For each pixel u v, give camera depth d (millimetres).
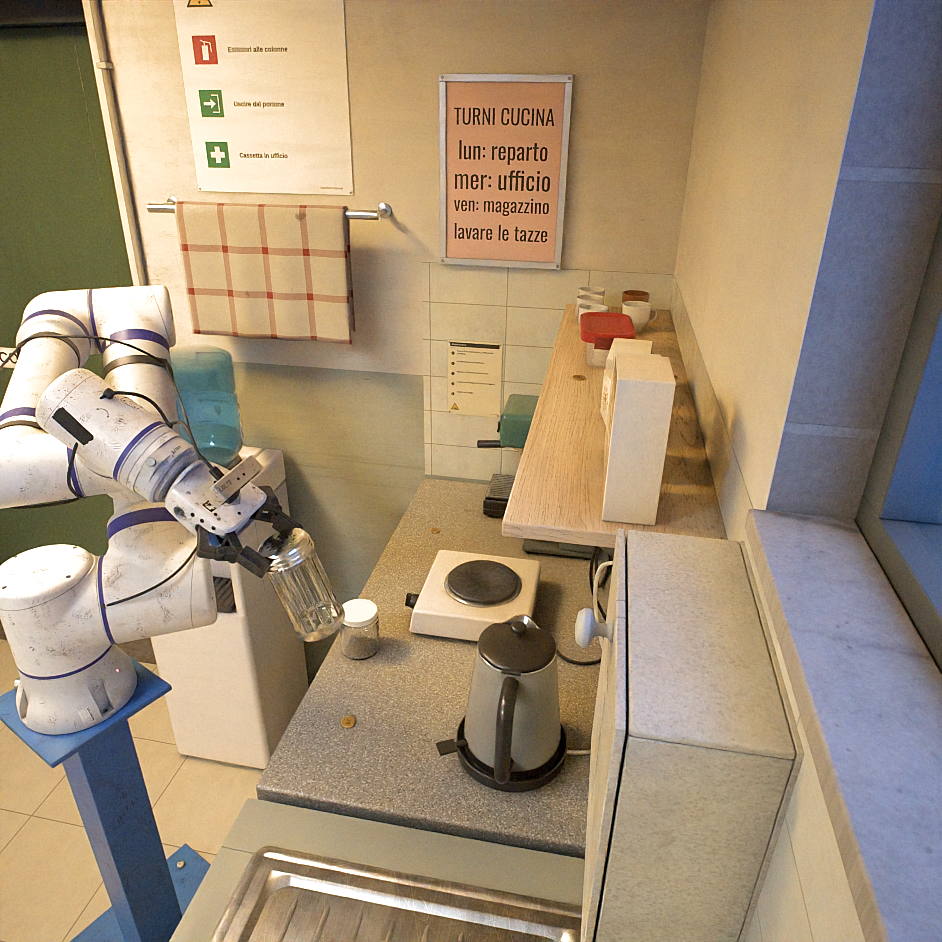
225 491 911
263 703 2103
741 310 834
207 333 1892
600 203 1668
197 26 1663
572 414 1107
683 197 1629
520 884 966
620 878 553
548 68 1568
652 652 556
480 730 1095
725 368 904
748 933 551
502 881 970
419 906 938
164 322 1491
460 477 2054
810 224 576
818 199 560
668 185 1624
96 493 1059
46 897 1842
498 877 975
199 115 1751
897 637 479
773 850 510
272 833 1031
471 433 1987
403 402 1987
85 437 927
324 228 1709
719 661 547
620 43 1522
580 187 1661
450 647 1400
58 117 1985
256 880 963
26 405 1104
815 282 550
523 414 1722
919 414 534
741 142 936
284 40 1642
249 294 1815
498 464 2012
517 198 1686
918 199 512
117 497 1111
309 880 965
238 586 1897
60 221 2120
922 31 470
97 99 1943
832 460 608
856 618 497
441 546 1728
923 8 464
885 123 496
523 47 1560
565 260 1739
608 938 588
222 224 1755
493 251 1749
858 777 375
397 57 1616
